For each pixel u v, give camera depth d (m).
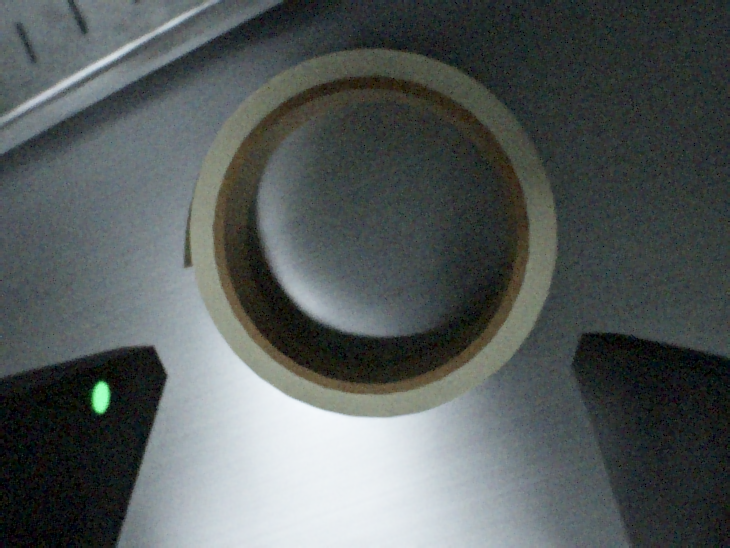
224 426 0.179
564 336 0.160
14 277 0.183
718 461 0.064
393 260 0.165
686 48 0.146
